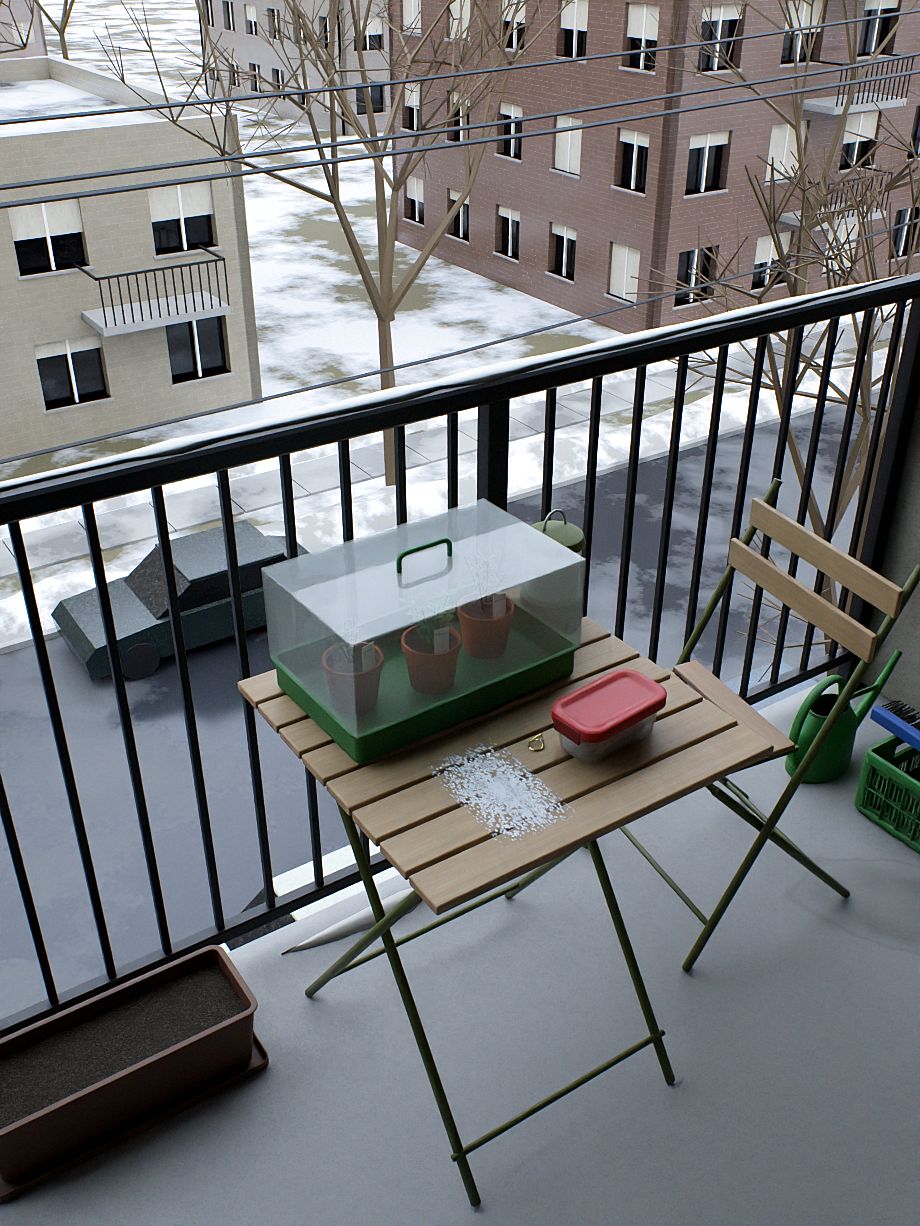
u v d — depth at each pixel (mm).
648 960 2302
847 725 2714
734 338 2267
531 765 1671
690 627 2622
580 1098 2039
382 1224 1846
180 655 1901
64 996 2090
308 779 2181
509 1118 2006
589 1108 2022
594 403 2167
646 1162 1936
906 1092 2048
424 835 1547
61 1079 1929
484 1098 2039
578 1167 1929
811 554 2181
